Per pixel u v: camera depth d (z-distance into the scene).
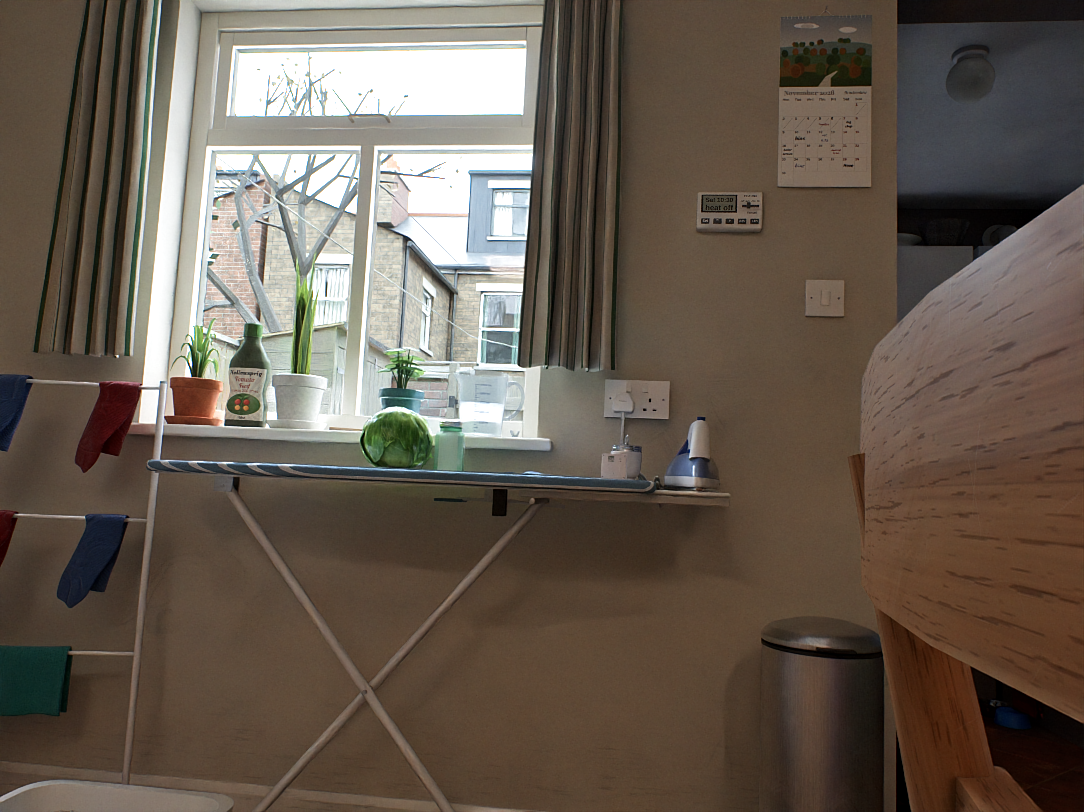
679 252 1.974
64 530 2.074
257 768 1.953
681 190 1.990
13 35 2.248
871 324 1.905
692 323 1.952
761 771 1.670
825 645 1.582
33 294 2.156
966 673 0.281
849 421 1.886
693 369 1.940
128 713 1.880
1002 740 3.072
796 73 1.980
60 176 2.054
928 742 0.276
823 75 1.972
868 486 0.274
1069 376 0.128
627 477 1.716
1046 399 0.135
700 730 1.850
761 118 1.987
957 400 0.173
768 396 1.913
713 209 1.947
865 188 1.940
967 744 0.274
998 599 0.151
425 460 1.816
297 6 2.257
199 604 2.013
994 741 3.054
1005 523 0.148
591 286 1.925
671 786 1.844
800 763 1.579
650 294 1.971
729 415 1.919
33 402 2.122
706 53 2.020
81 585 1.881
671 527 1.906
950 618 0.174
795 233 1.947
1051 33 2.830
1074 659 0.124
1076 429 0.125
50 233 2.030
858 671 1.579
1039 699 0.135
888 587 0.233
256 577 2.004
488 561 1.720
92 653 1.883
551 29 1.981
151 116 2.052
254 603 1.998
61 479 2.090
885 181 1.937
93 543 1.894
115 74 2.076
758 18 2.015
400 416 1.770
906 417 0.212
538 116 1.946
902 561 0.214
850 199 1.941
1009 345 0.149
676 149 2.002
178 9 2.199
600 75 1.960
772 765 1.626
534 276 1.905
